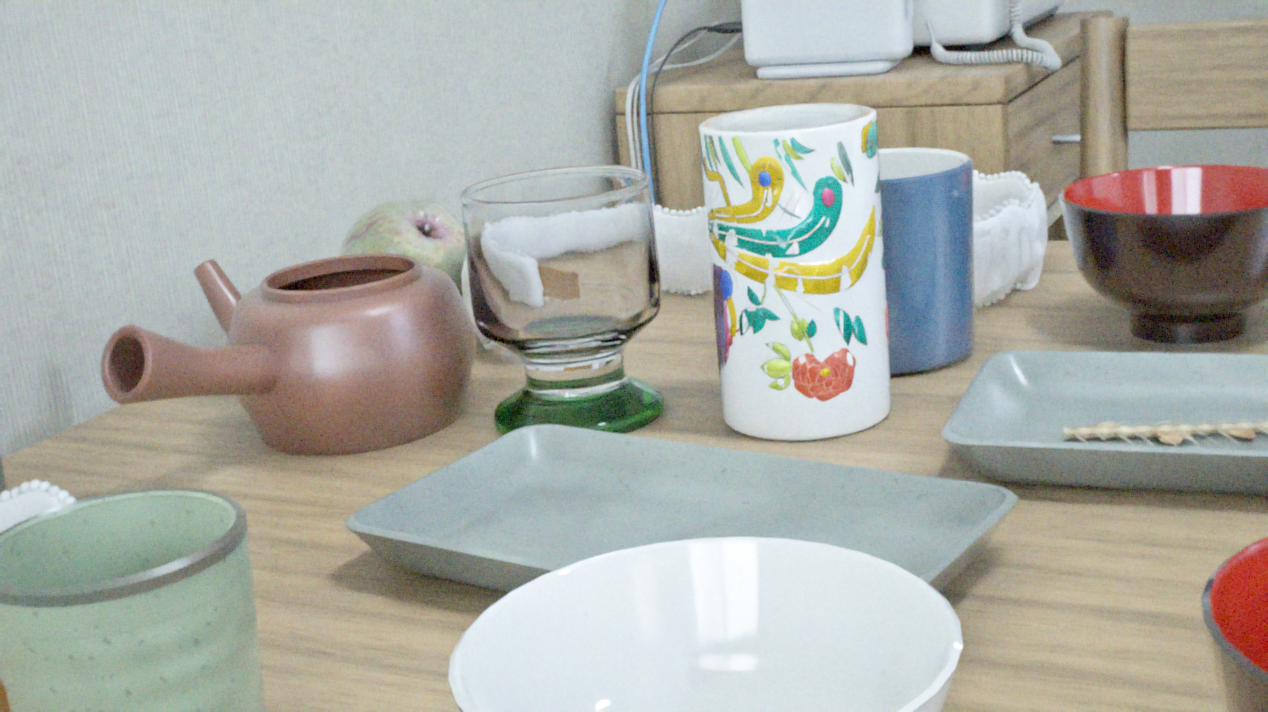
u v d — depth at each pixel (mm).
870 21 1310
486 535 591
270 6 994
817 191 642
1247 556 374
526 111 1274
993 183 922
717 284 677
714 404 730
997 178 923
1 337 818
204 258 950
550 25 1302
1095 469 583
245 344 708
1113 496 586
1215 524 555
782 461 592
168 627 398
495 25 1227
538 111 1290
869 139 653
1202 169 801
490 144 1228
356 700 490
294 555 605
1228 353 731
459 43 1184
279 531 630
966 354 753
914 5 1376
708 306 896
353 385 693
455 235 890
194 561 399
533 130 1285
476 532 594
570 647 414
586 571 420
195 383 662
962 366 750
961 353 749
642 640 423
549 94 1305
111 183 881
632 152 1373
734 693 421
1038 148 1349
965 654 482
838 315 658
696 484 608
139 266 903
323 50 1042
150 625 395
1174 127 1163
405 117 1127
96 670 394
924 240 723
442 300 720
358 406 697
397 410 705
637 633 423
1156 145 2612
